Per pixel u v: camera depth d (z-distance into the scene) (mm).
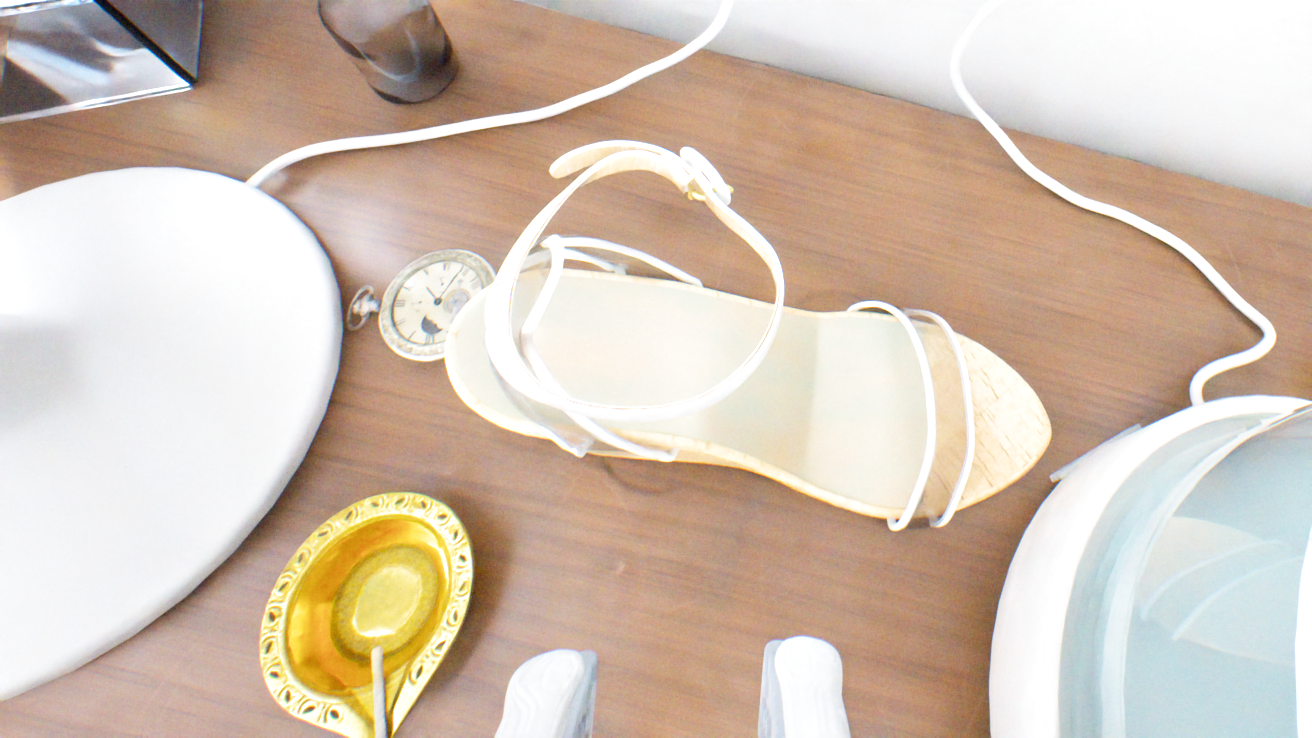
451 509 352
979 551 365
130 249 364
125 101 425
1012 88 488
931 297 418
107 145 413
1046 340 414
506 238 410
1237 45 414
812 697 149
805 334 381
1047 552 298
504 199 420
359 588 331
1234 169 505
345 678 309
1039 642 272
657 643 337
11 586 309
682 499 363
